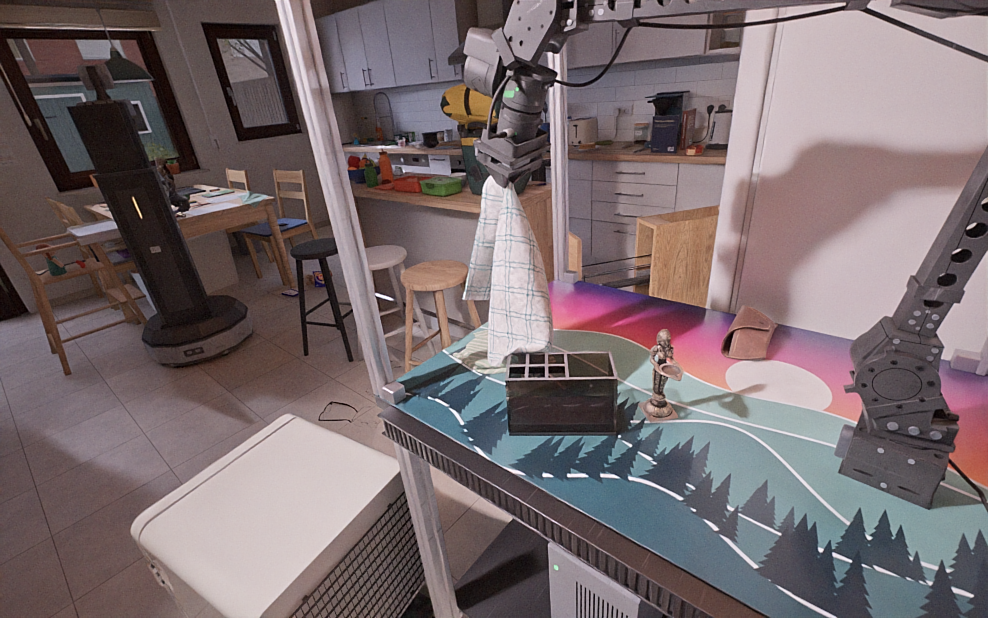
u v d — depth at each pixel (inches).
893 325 20.23
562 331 38.37
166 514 39.81
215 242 147.30
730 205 37.18
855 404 27.54
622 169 119.21
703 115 122.26
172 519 39.26
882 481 21.69
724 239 38.51
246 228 152.12
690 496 22.57
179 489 42.33
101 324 134.39
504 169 24.70
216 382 100.69
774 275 37.10
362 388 94.12
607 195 124.85
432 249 102.32
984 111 26.45
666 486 23.22
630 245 126.28
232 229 160.92
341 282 149.54
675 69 122.27
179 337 103.28
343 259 27.65
